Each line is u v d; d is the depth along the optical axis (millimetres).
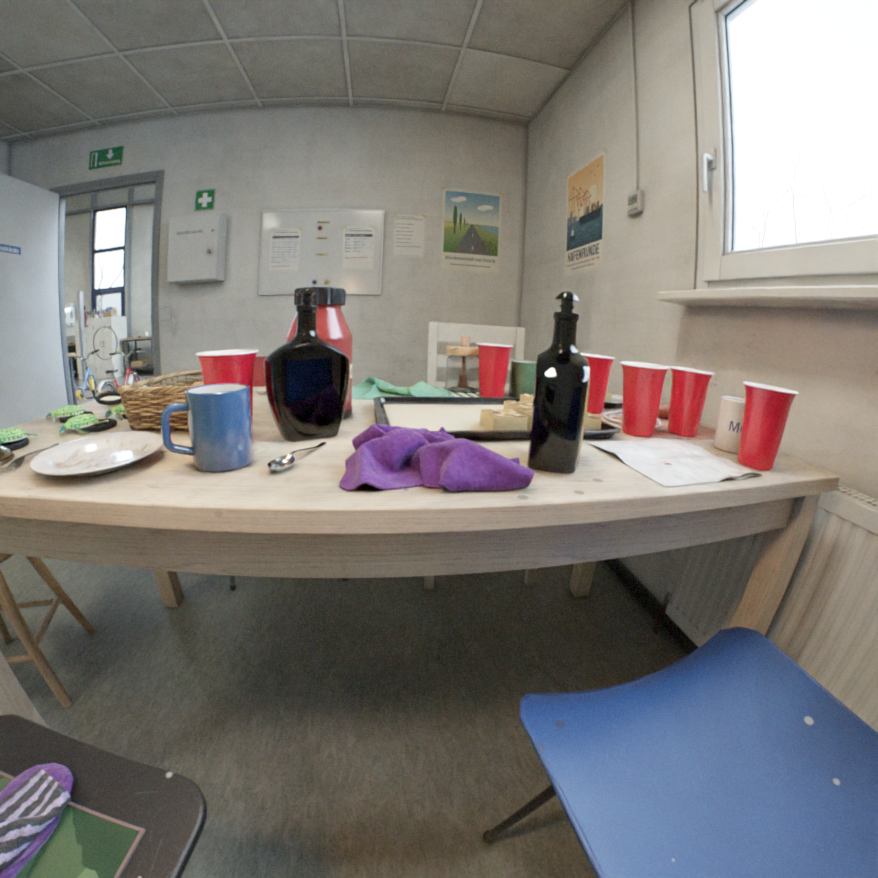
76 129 1721
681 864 232
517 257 2580
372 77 1786
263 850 490
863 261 531
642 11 1002
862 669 463
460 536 443
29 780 225
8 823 174
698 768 336
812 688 391
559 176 1938
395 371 2665
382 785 669
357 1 1165
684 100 942
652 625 1197
